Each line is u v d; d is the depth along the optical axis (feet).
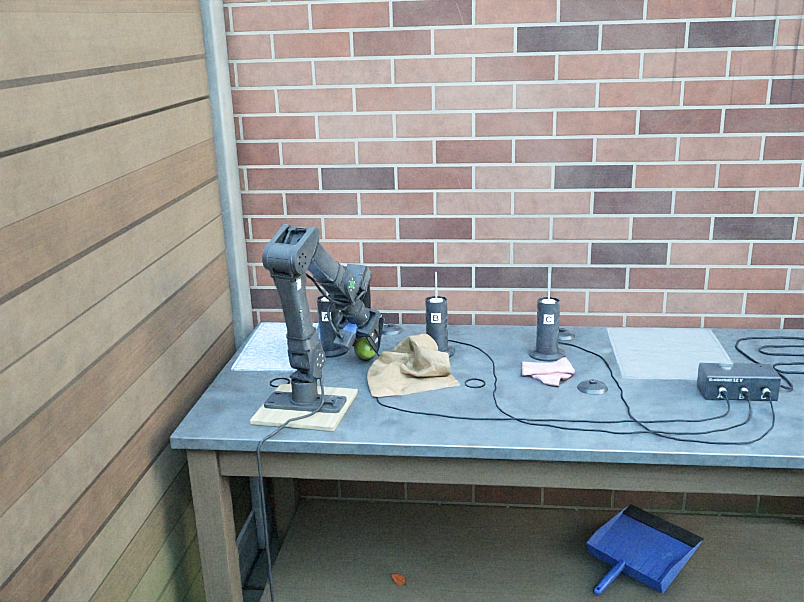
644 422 6.065
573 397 6.501
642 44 7.177
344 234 8.067
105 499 5.525
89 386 5.291
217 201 7.668
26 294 4.572
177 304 6.734
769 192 7.474
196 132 7.117
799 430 5.891
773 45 7.061
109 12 5.508
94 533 5.378
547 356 7.210
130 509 5.906
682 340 7.543
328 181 7.907
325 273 6.357
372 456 6.081
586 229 7.778
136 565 6.015
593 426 6.038
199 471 6.240
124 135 5.748
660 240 7.733
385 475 6.122
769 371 6.373
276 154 7.876
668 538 7.712
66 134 4.977
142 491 6.104
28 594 4.623
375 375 6.819
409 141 7.690
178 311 6.757
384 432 6.044
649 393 6.529
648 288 7.901
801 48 7.044
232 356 8.152
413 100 7.560
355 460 6.109
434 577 7.589
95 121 5.333
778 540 7.964
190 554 7.082
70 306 5.045
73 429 5.096
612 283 7.925
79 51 5.120
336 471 6.159
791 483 5.769
